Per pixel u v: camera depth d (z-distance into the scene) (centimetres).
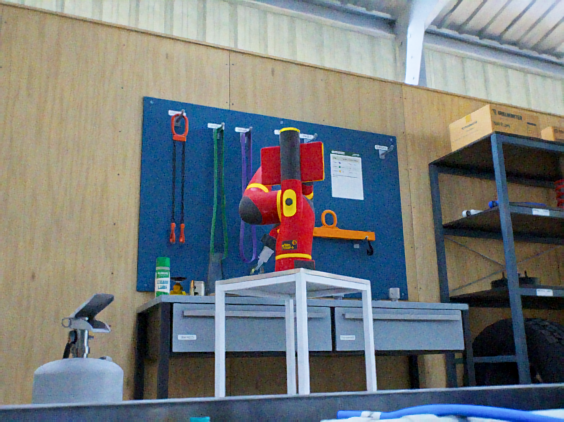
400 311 294.5
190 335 249.6
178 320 249.1
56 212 290.1
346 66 422.5
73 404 73.3
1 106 291.5
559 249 423.0
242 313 258.0
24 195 286.0
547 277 412.0
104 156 306.3
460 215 393.5
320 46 417.1
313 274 205.2
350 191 360.8
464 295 354.4
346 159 365.2
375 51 433.5
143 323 288.3
